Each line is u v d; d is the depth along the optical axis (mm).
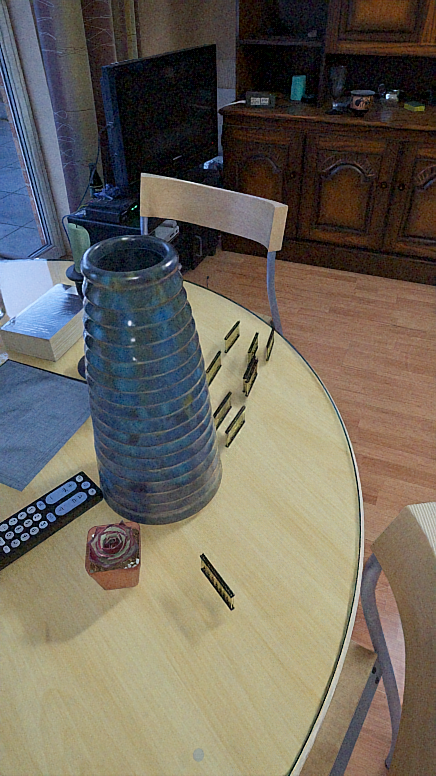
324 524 615
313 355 2103
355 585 555
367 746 1068
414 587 574
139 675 490
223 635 517
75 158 2422
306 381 820
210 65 2230
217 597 548
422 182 2249
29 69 2247
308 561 578
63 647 511
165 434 526
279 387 810
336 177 2375
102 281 430
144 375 477
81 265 447
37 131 2429
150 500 578
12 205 3433
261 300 2442
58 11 2041
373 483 1594
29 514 602
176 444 540
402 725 521
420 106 2276
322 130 2297
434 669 502
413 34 2046
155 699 474
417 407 1854
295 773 429
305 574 566
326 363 2061
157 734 452
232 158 2516
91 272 434
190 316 492
